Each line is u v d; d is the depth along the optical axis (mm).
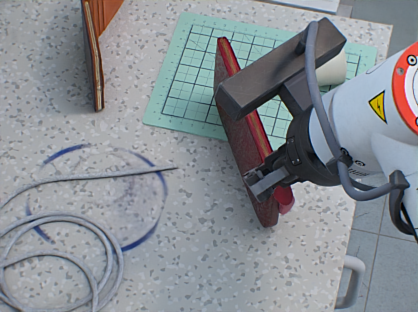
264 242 1078
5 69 1213
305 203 1105
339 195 1111
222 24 1248
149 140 1153
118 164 1135
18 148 1148
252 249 1074
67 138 1156
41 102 1185
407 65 720
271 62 872
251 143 1032
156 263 1065
